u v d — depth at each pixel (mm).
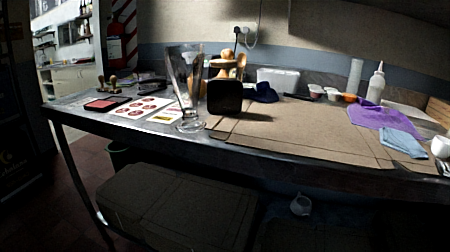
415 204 861
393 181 291
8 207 1001
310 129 468
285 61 914
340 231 797
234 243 698
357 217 954
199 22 966
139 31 1094
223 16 916
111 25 993
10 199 965
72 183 1426
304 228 836
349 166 326
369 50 751
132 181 994
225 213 840
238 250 666
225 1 880
